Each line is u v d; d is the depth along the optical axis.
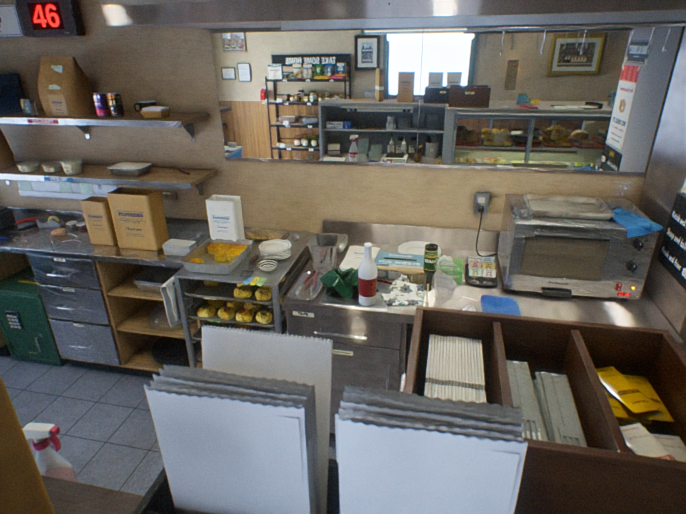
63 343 2.995
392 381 2.190
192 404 0.379
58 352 3.124
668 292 1.932
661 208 2.054
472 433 0.338
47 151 2.949
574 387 0.614
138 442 2.549
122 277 2.896
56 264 2.728
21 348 3.178
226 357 0.473
